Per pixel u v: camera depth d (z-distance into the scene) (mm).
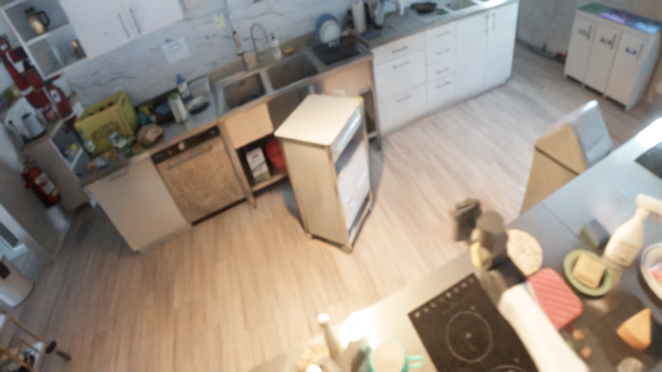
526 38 4322
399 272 2219
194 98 2698
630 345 843
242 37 2787
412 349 997
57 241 3031
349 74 2652
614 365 824
